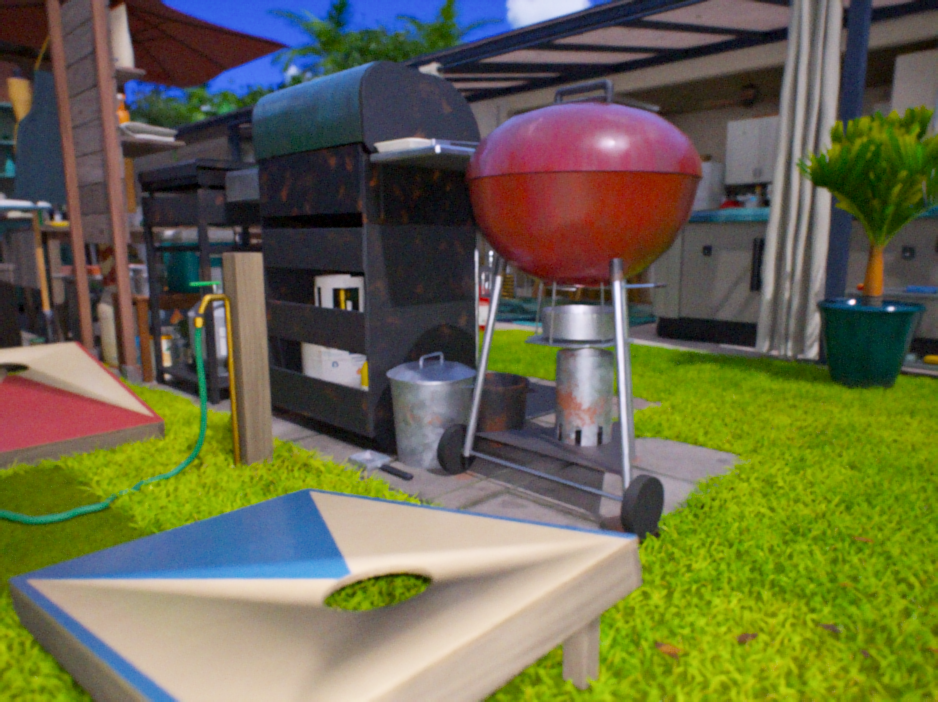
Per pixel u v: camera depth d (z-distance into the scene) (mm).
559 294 7563
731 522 1555
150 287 2972
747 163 8768
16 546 1441
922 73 5572
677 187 1450
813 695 951
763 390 2901
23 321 5408
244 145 12786
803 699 949
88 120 3077
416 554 994
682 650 1037
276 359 2453
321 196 2070
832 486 1766
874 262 2892
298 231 2188
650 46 6219
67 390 2293
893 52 6478
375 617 788
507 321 5296
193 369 3003
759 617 1162
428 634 725
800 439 2186
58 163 3301
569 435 1736
